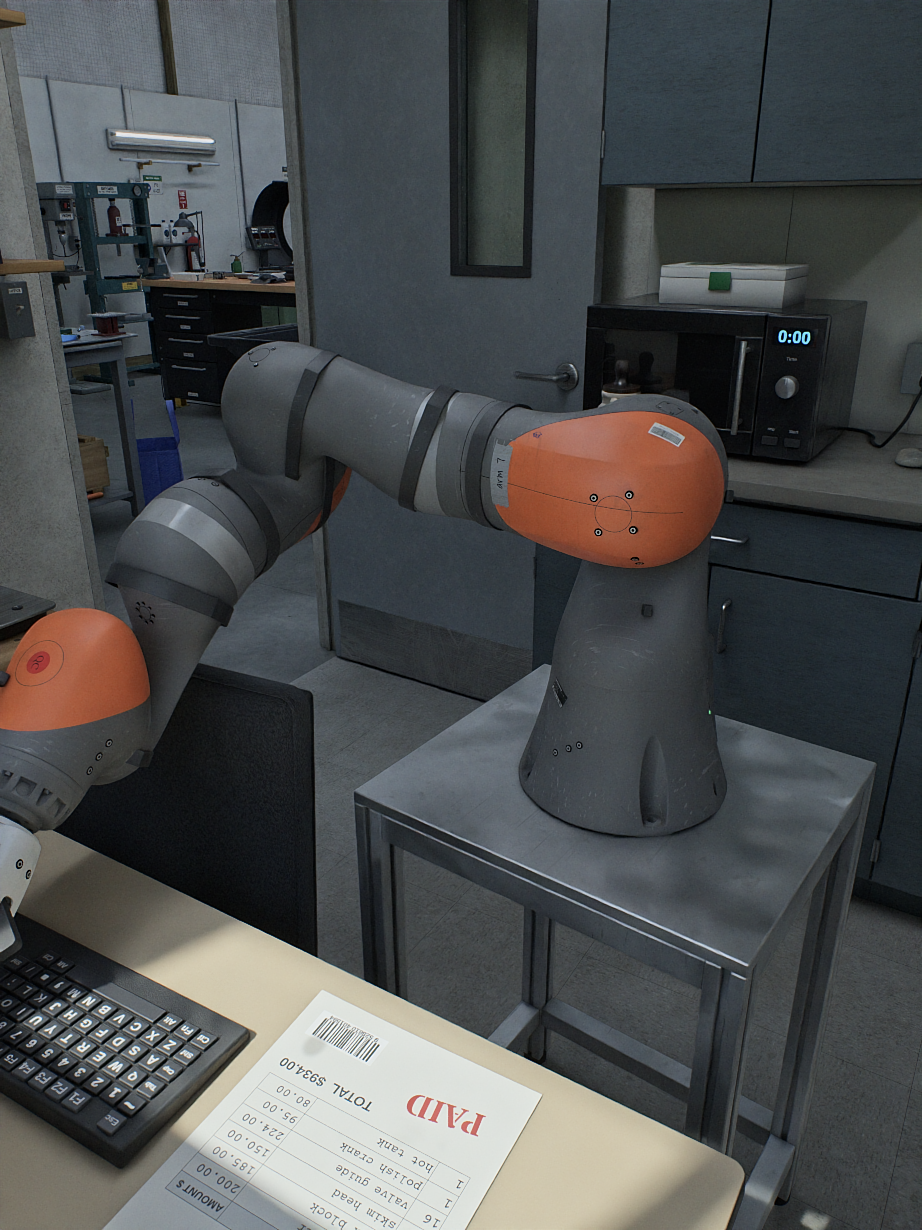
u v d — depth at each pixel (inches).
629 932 36.30
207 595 37.97
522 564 104.65
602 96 83.40
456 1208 26.20
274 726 41.79
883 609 69.86
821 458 77.39
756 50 71.09
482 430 38.03
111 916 37.21
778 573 73.10
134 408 289.04
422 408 39.78
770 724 77.73
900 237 81.05
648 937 35.81
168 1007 32.30
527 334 95.06
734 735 47.97
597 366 80.27
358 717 111.43
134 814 47.38
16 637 61.77
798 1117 53.33
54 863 40.26
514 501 37.25
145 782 46.29
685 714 39.96
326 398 39.83
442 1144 28.00
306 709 41.70
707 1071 36.15
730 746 46.98
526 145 88.52
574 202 87.93
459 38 89.41
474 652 112.61
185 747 44.23
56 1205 26.38
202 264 282.55
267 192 382.89
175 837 46.41
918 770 72.55
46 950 34.81
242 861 44.81
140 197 323.55
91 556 90.19
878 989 72.20
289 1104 29.29
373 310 104.49
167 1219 25.94
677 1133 28.35
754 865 38.44
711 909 36.03
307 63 98.81
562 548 37.22
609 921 36.74
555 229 89.81
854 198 81.86
